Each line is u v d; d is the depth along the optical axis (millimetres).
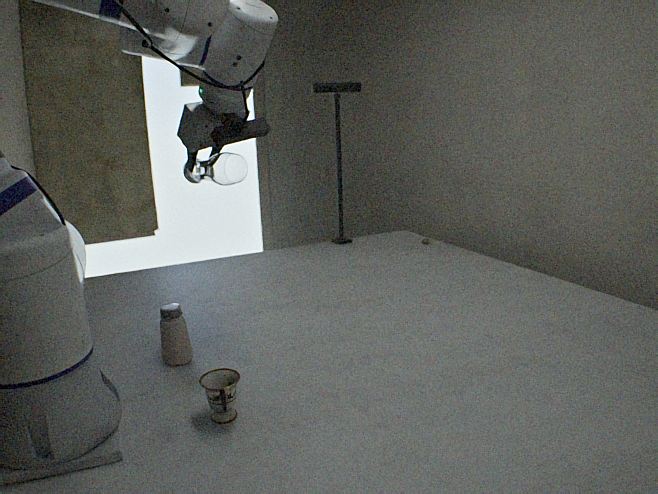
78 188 5578
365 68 2050
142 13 535
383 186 2066
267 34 722
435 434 583
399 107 1869
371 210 2189
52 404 508
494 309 988
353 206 2340
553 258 1299
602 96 1079
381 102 1979
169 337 775
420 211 1849
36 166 5287
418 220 1870
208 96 796
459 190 1625
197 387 721
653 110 965
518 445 546
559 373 707
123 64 5519
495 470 506
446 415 623
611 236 1119
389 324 940
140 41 663
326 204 2617
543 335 847
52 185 5421
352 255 1477
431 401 659
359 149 2205
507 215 1439
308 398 683
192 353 815
